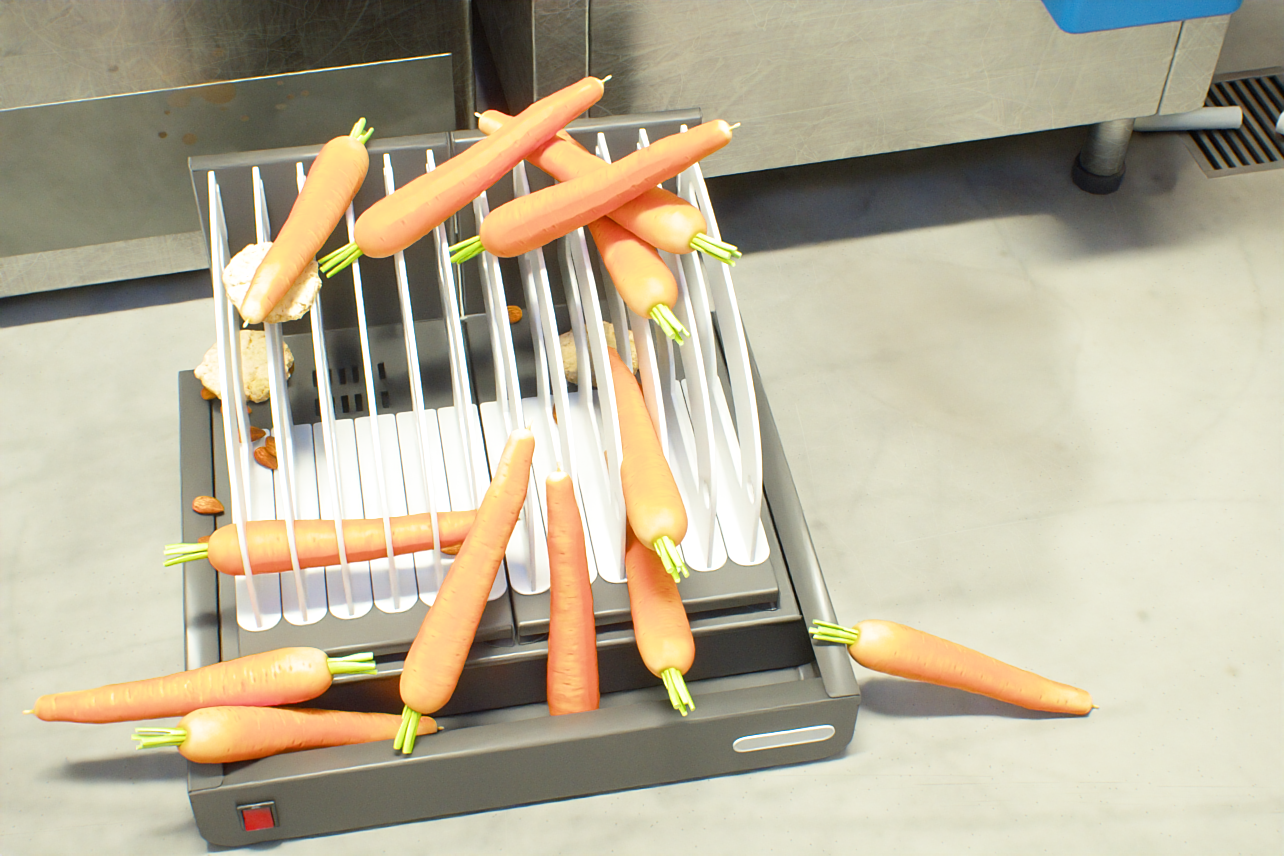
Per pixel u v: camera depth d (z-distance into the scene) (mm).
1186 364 1570
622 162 1174
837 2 1434
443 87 1477
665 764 1258
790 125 1515
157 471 1464
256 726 1183
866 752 1302
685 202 1194
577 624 1218
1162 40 1544
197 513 1333
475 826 1255
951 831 1260
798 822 1262
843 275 1636
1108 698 1337
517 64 1493
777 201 1702
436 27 1435
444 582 1187
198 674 1198
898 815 1268
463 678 1275
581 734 1216
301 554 1196
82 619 1364
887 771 1291
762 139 1519
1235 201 1717
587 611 1220
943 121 1552
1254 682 1349
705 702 1235
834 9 1438
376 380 1397
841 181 1724
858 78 1495
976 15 1476
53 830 1246
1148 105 1596
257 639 1233
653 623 1198
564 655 1227
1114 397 1542
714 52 1441
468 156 1222
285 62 1425
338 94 1458
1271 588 1409
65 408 1507
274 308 1196
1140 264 1655
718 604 1269
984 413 1526
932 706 1329
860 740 1308
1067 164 1748
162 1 1361
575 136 1334
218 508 1328
